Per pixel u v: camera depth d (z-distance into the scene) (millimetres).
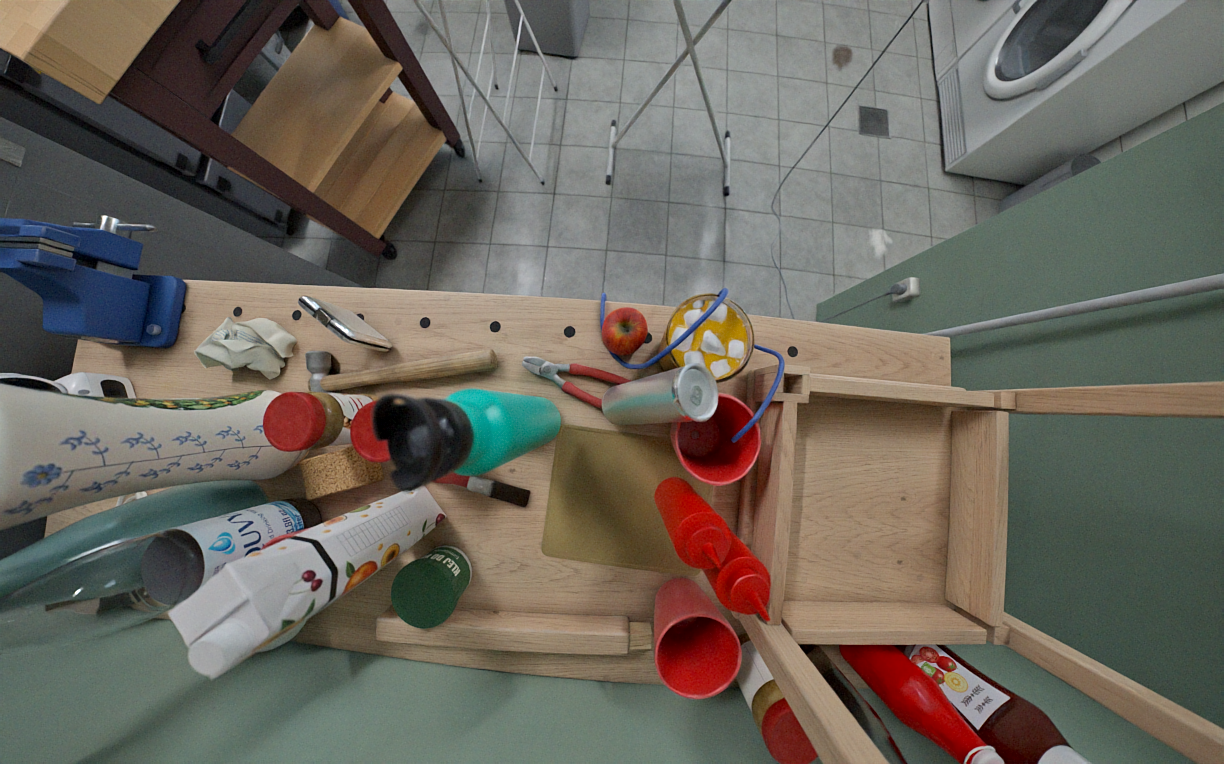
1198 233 372
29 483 181
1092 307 441
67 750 234
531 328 417
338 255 1308
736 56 1394
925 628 321
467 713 327
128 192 501
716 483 308
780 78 1387
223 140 642
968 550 352
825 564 375
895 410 390
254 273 727
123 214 499
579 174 1340
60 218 433
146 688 297
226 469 312
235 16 551
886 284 935
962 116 1265
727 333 317
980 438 352
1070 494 488
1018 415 575
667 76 992
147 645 346
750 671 334
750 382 398
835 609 355
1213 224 360
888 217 1338
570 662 386
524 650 354
